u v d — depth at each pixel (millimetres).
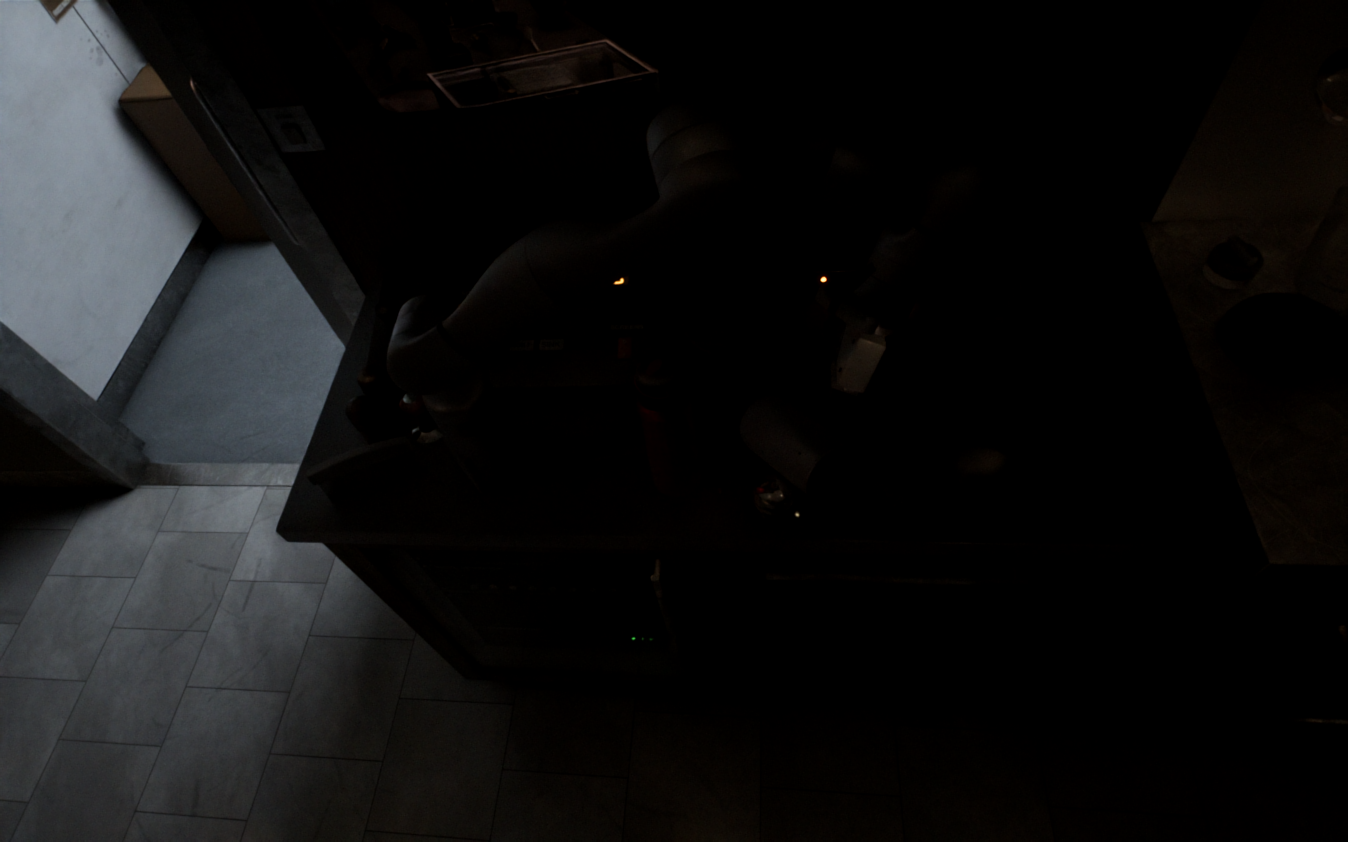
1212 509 1124
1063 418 1117
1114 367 1444
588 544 1134
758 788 1746
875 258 922
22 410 2127
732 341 1234
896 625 1340
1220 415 1086
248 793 1893
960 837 1641
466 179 1357
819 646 1459
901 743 1757
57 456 2344
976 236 1336
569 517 1136
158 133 2693
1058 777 1678
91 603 2257
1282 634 1183
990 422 989
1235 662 1292
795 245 1297
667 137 704
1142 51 1074
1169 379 1244
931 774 1714
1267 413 1078
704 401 1179
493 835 1766
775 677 1635
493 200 1390
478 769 1851
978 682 1549
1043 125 1178
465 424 1040
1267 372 1097
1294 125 1139
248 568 2251
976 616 1278
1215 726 1691
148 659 2131
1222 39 1052
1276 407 1081
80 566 2335
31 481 2502
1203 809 1610
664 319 1327
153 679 2096
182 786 1924
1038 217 1318
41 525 2442
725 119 701
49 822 1919
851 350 952
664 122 707
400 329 933
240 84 1241
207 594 2221
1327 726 1523
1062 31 1062
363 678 2017
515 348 1276
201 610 2194
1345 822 1565
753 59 1133
